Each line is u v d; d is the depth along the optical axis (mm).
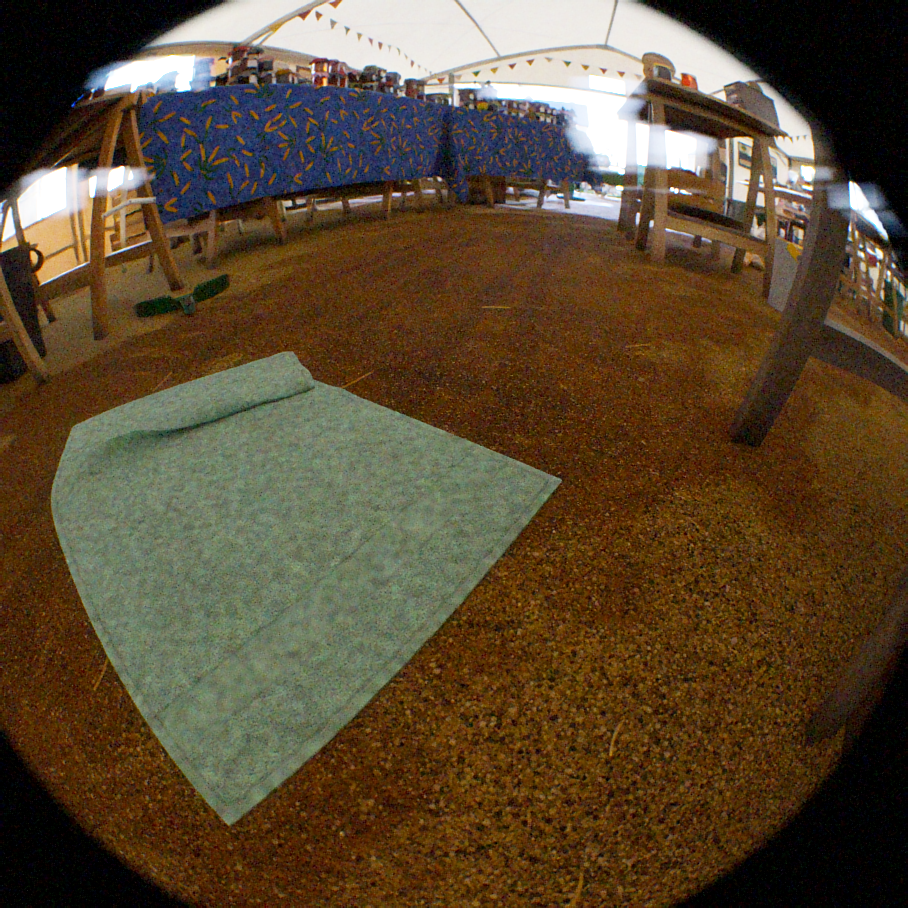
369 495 392
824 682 199
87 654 246
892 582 244
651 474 413
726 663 242
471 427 484
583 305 852
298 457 440
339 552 339
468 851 165
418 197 2345
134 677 236
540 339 690
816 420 505
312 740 218
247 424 494
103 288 828
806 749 159
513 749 217
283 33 2554
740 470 413
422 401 531
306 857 157
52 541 338
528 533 357
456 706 242
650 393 548
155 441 473
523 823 178
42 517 366
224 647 266
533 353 644
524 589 312
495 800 191
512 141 2451
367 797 194
